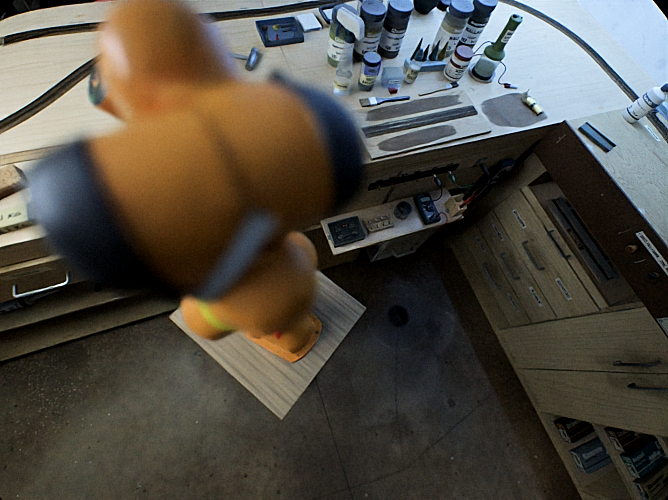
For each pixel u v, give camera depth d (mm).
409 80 1004
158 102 193
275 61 984
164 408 1462
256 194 172
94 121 814
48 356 1490
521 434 1601
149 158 150
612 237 985
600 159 981
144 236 154
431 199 1170
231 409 1493
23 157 745
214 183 158
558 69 1144
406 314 1782
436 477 1482
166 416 1450
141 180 148
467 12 947
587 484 1449
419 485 1461
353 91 971
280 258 230
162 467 1374
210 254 180
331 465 1451
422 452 1516
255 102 180
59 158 144
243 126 168
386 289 1827
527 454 1568
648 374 1014
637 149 1020
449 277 1905
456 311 1824
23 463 1322
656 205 931
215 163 158
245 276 221
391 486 1446
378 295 1807
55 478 1317
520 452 1568
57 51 894
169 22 181
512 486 1505
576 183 1043
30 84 837
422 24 1157
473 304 1854
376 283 1834
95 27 941
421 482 1467
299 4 1109
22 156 746
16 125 781
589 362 1206
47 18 944
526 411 1649
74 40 919
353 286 1811
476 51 1130
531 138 1073
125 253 152
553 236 1203
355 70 1011
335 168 192
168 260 169
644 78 1188
